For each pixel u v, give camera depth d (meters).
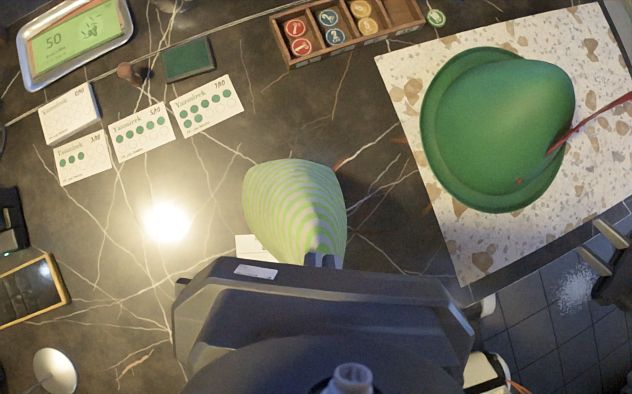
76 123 0.523
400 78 0.582
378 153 0.575
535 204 0.591
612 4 0.659
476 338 1.341
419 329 0.140
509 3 0.610
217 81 0.560
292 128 0.567
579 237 0.600
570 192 0.599
